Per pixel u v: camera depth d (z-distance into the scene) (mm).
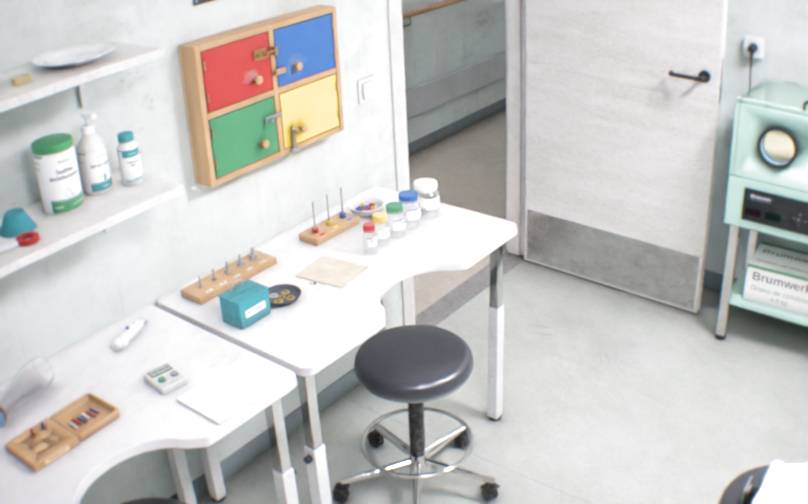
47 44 1988
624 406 3134
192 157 2443
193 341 2247
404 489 2802
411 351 2588
